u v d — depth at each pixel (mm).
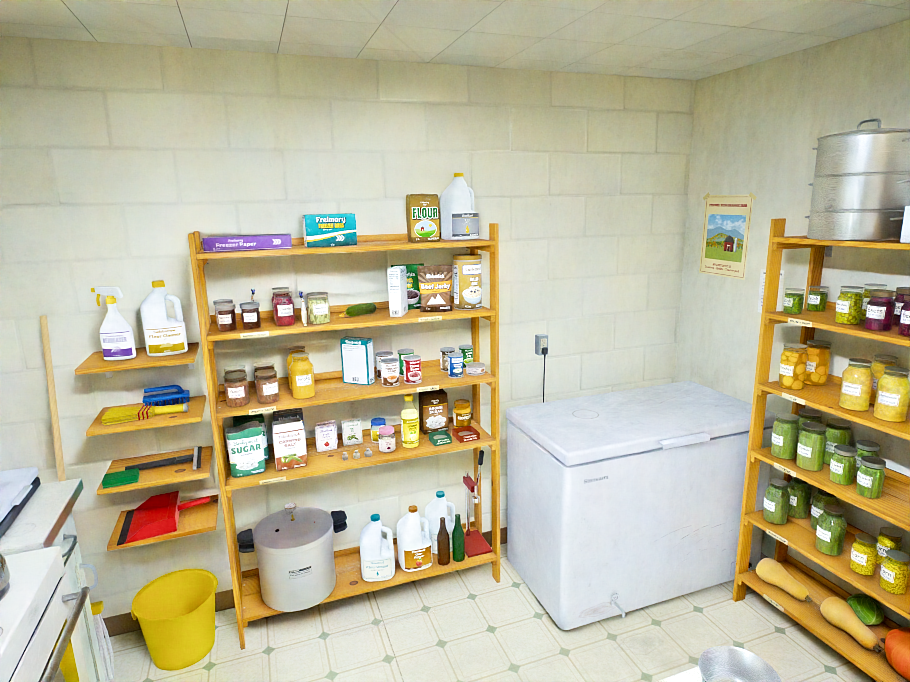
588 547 2354
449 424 2806
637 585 2496
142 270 2235
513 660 2308
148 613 2385
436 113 2499
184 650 2274
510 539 2835
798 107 2401
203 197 2255
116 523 2299
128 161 2143
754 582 2519
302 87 2295
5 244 2067
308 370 2283
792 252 2494
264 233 2360
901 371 1901
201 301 2063
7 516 1660
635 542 2439
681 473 2447
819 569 2522
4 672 1209
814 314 2243
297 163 2348
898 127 2046
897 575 1962
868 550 2061
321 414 2603
